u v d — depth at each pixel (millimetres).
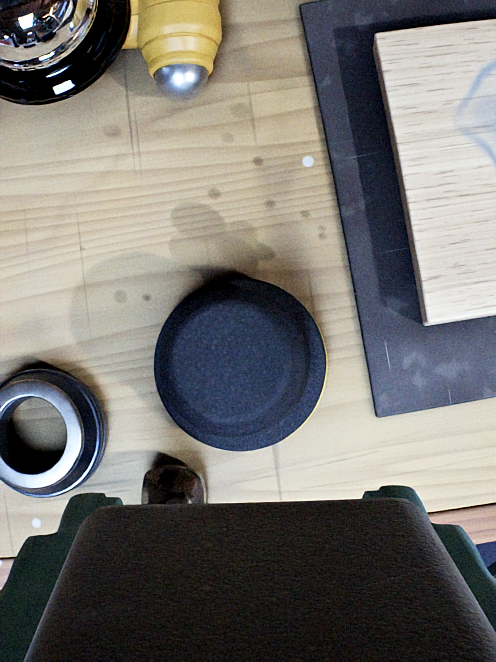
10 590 116
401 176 355
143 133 387
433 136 352
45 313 386
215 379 323
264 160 381
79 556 60
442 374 365
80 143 389
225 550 61
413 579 55
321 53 377
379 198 371
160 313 381
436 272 348
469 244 348
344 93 375
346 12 378
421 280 349
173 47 349
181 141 385
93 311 384
